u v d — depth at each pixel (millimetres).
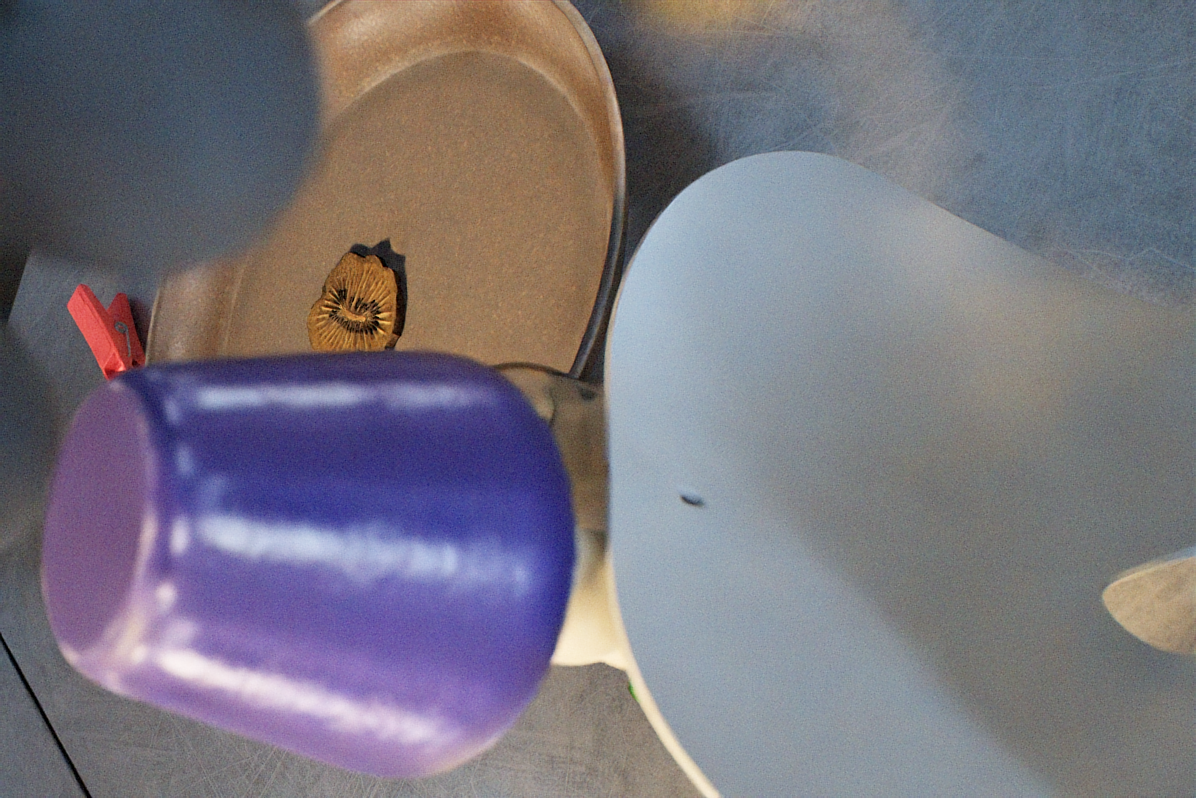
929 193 150
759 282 138
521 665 83
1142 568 90
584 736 215
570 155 228
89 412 91
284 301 335
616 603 98
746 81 187
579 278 223
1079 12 121
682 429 124
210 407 80
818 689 90
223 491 77
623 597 98
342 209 311
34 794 479
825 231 140
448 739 88
